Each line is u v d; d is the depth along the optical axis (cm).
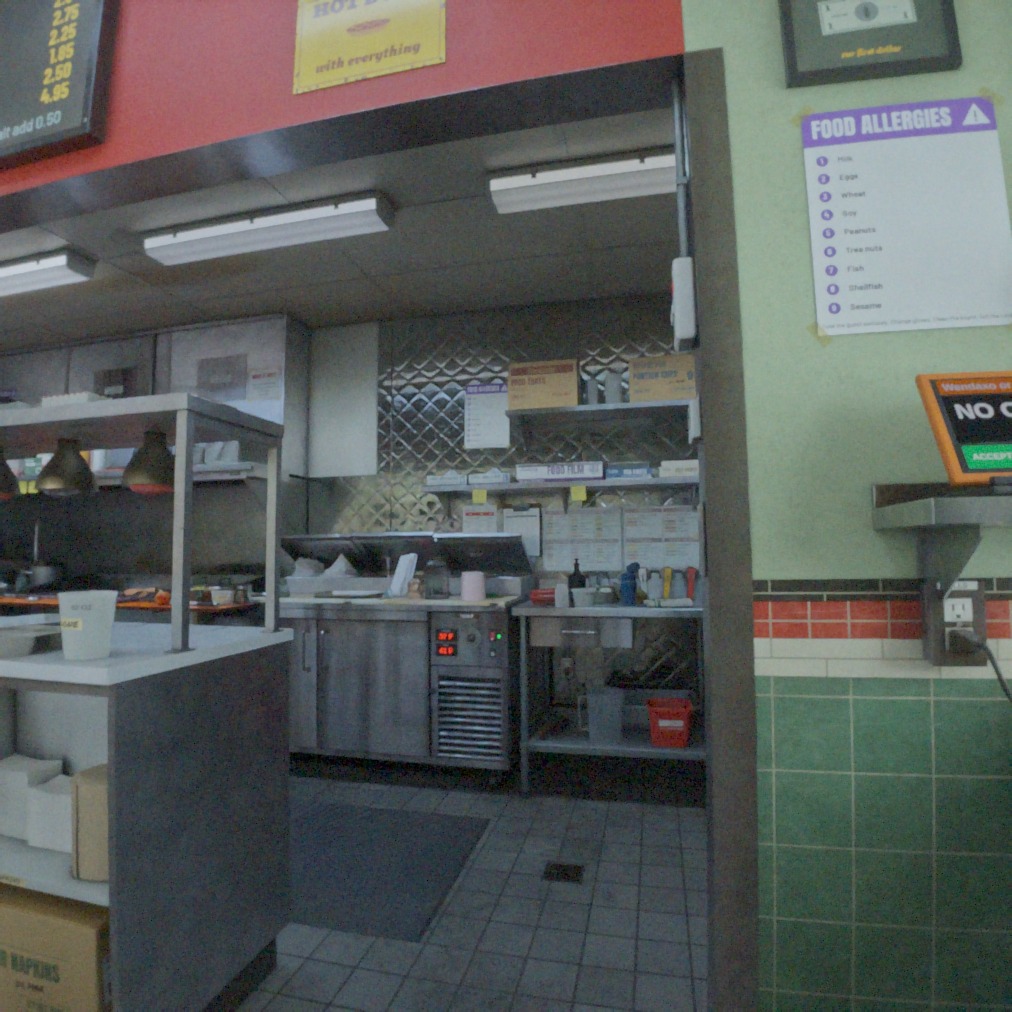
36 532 440.4
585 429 365.9
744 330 92.2
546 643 288.6
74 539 449.4
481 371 383.5
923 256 86.8
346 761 341.6
